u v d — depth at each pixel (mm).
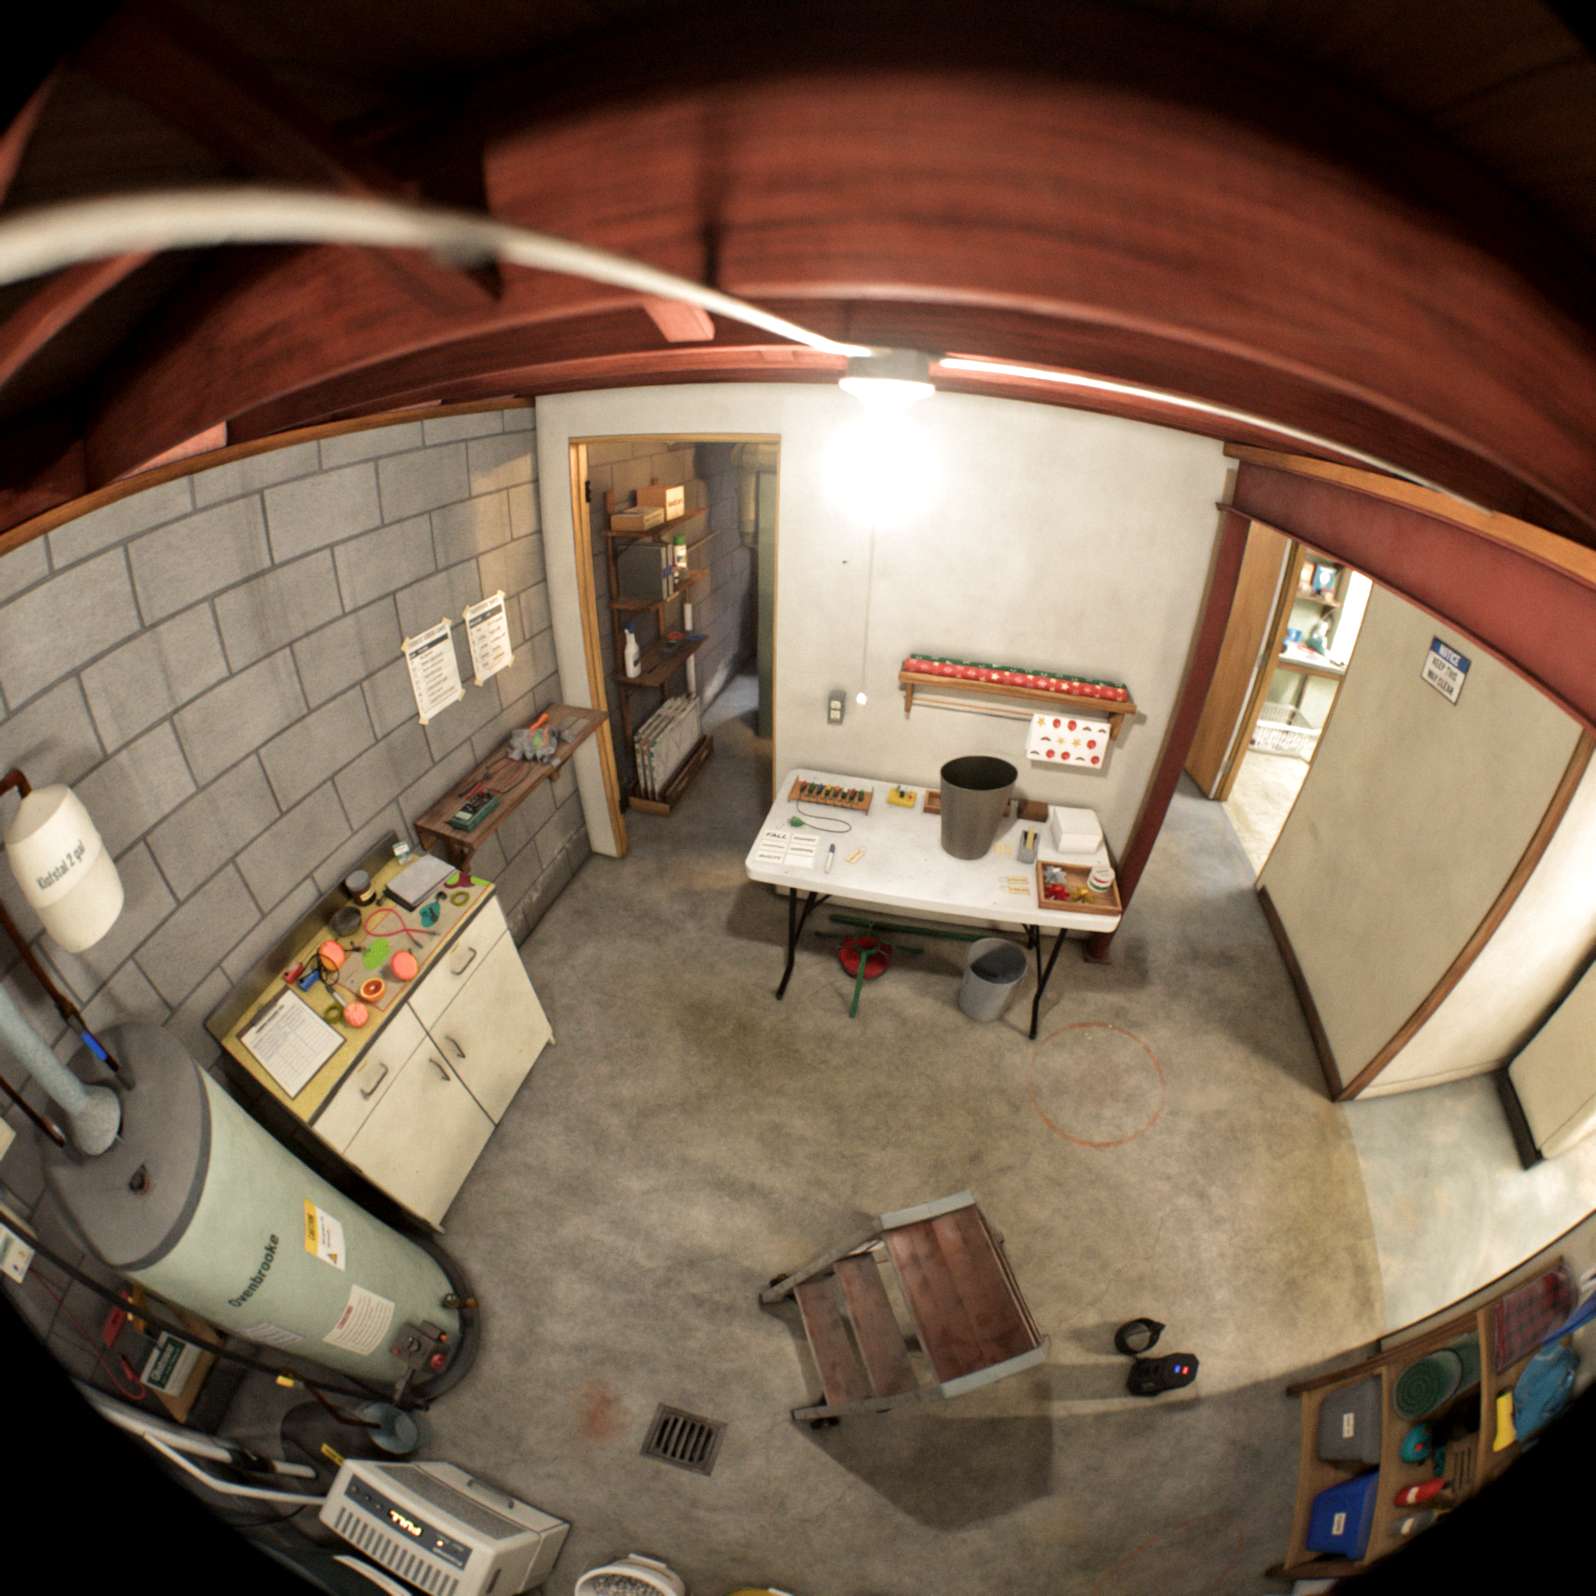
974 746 2276
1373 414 528
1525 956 1158
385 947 1308
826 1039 2146
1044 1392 925
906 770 2383
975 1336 721
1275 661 3134
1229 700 3441
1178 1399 788
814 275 299
